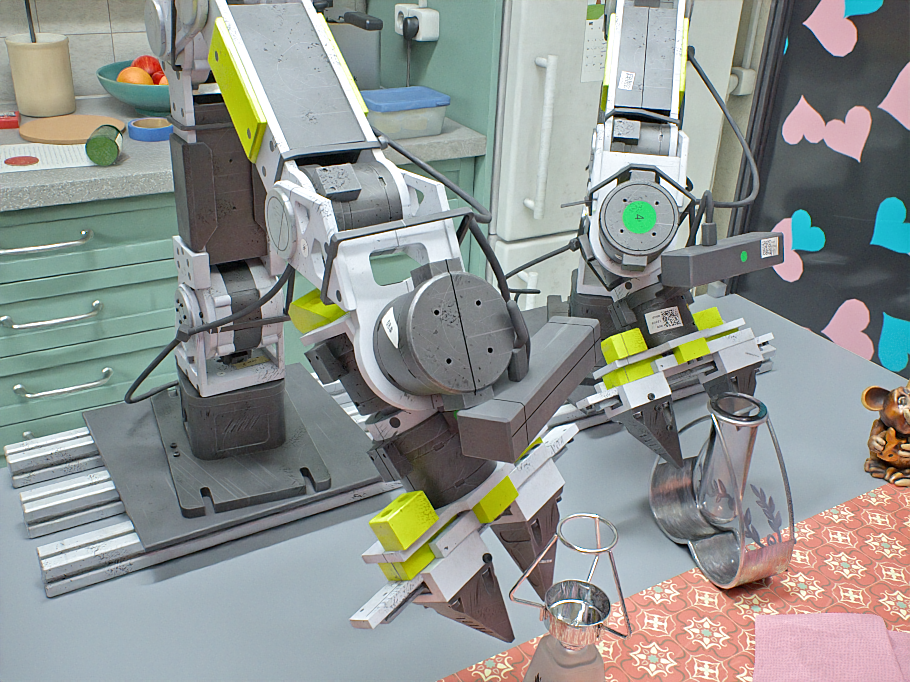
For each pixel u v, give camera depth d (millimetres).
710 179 2291
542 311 1154
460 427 466
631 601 753
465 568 537
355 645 699
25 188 1570
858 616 691
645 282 793
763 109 1192
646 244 721
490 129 1982
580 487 891
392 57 2297
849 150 1118
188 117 684
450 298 465
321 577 764
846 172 1128
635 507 867
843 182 1134
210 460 823
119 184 1645
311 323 564
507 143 1975
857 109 1098
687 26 867
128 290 1785
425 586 534
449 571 530
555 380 495
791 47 1158
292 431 871
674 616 740
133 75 1978
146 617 715
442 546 529
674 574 786
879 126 1078
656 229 722
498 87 1963
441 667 684
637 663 695
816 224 1180
